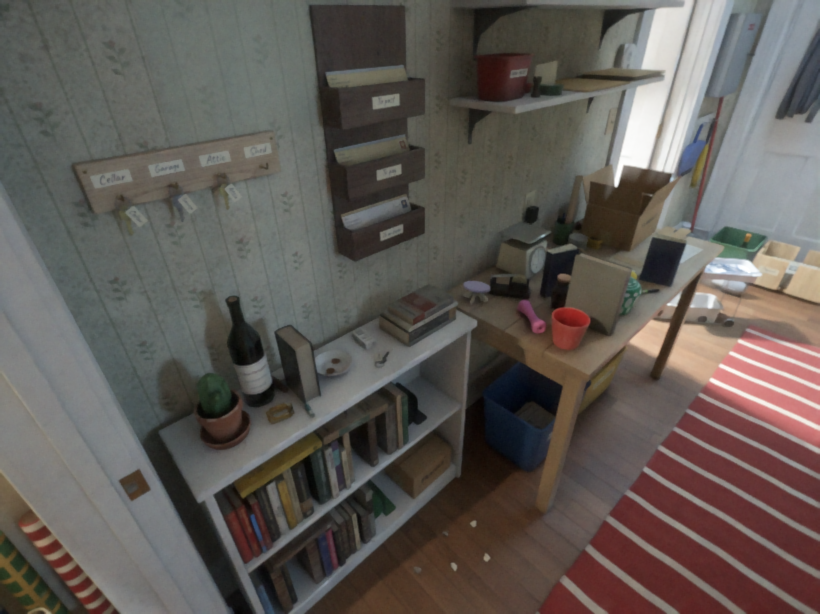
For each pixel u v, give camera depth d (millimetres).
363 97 1003
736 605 1406
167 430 1035
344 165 1061
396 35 1078
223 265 1013
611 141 2137
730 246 3050
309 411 1065
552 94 1291
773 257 3123
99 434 686
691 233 3299
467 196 1535
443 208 1471
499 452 1918
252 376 1034
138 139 804
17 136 692
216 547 1358
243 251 1033
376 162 1101
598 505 1710
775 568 1498
